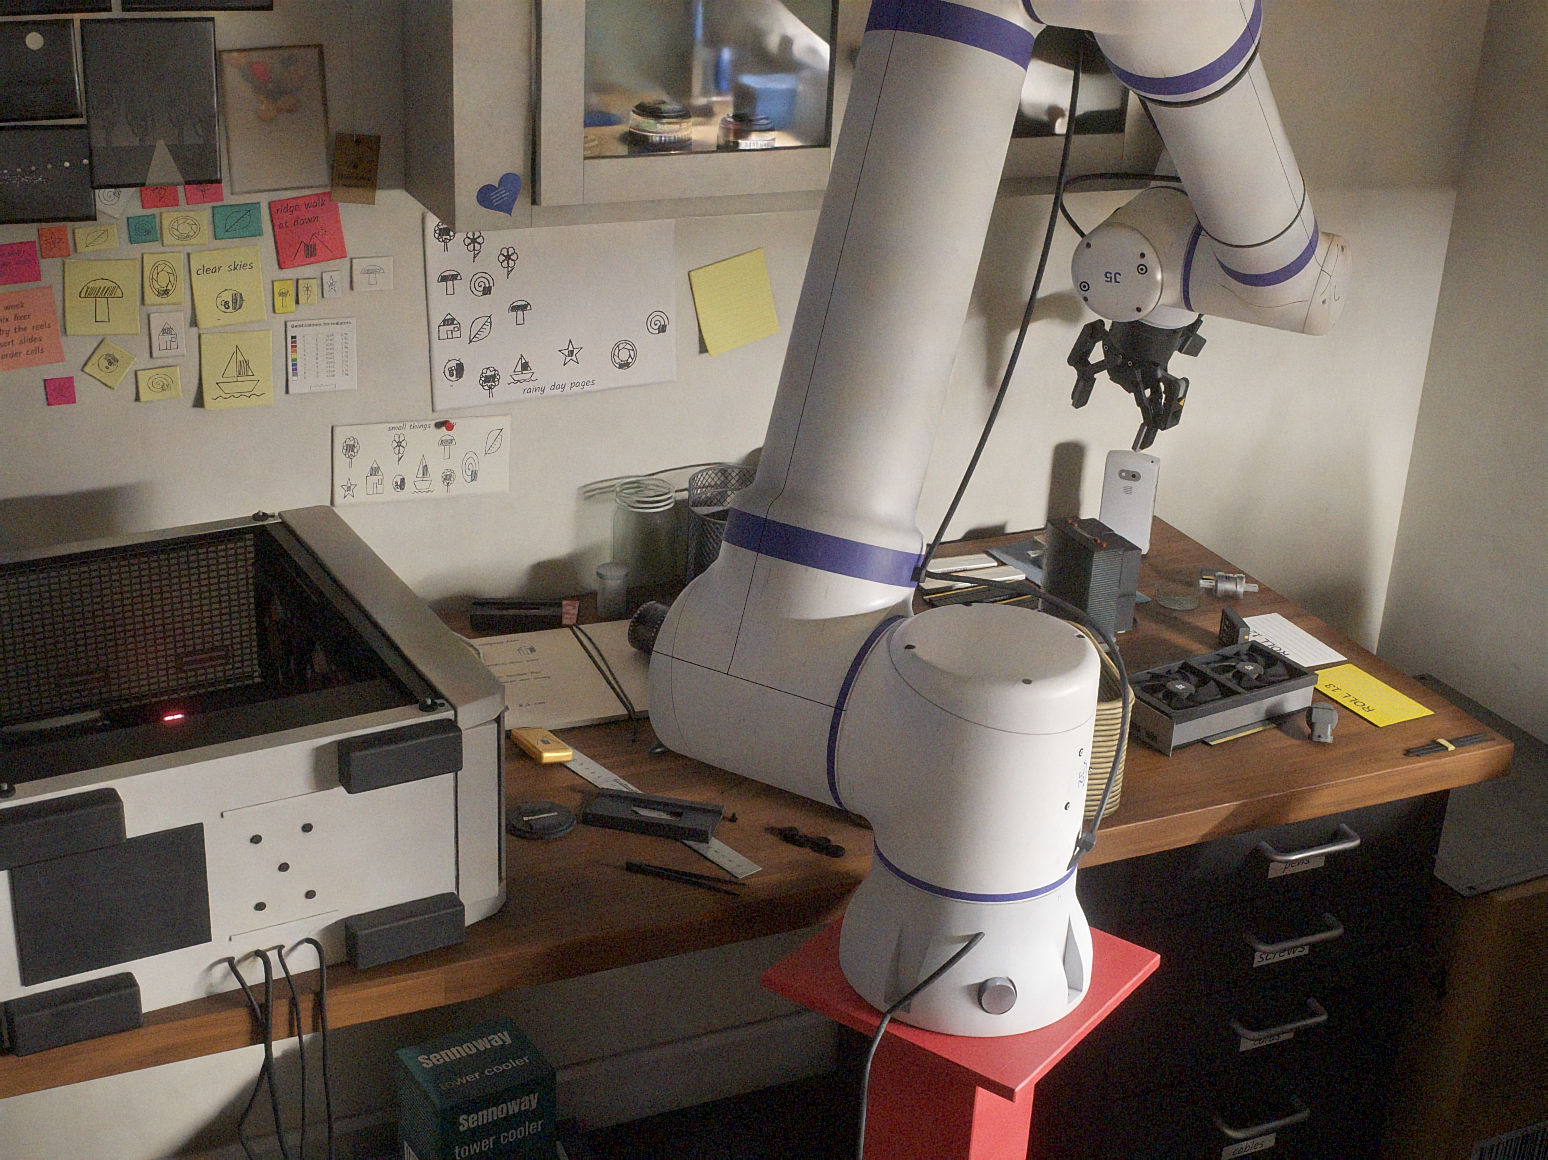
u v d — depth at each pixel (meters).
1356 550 2.882
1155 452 2.667
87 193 1.995
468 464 2.271
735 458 2.411
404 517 2.265
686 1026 2.704
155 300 2.061
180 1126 2.440
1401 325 2.760
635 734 2.069
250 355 2.123
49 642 1.950
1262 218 1.873
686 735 1.660
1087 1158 2.209
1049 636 1.584
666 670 1.648
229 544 2.005
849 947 1.646
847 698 1.576
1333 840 2.155
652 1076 2.694
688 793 1.973
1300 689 2.180
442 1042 2.378
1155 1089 2.193
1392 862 2.207
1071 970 1.638
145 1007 1.619
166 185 2.022
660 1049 2.688
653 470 2.372
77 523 2.116
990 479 2.574
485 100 1.943
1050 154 2.201
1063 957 1.637
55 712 1.978
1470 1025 2.377
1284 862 2.088
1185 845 2.003
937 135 1.590
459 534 2.300
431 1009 2.526
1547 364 2.608
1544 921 2.351
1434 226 2.719
